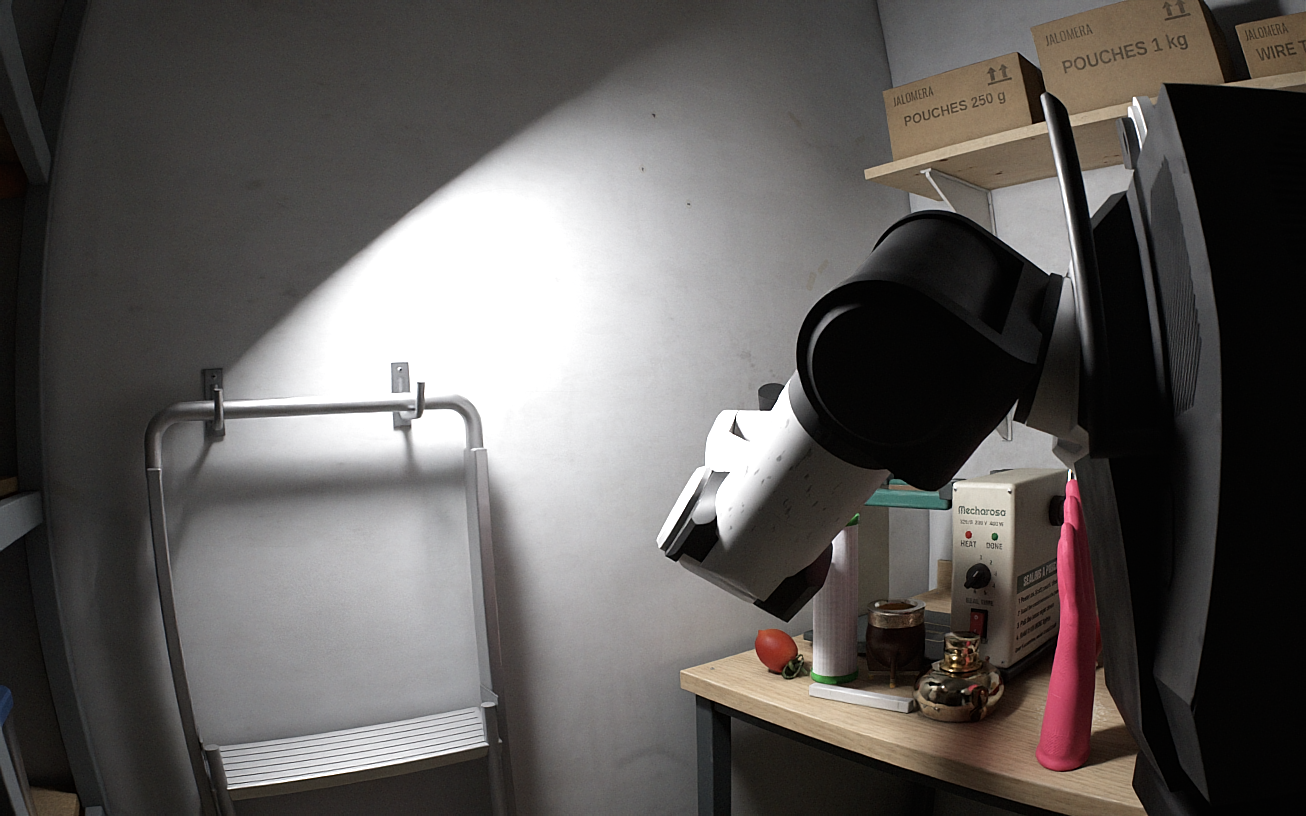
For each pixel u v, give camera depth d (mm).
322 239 902
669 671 1187
